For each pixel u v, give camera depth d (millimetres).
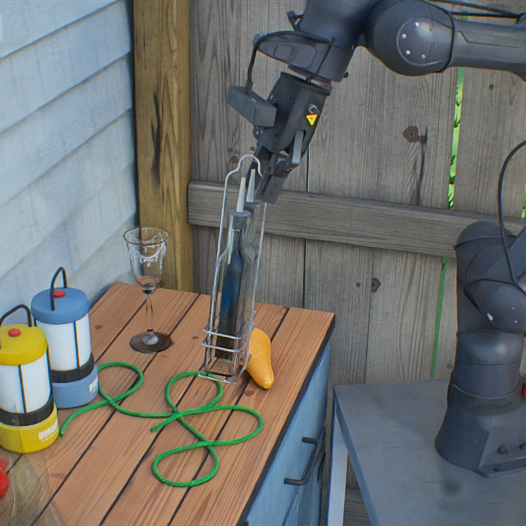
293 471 1712
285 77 1389
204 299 1965
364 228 2057
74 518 1383
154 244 1692
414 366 2209
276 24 1959
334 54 1362
